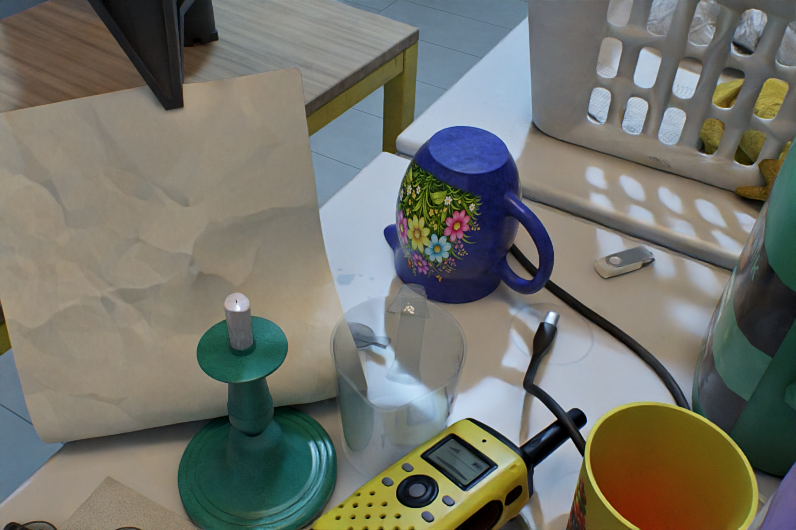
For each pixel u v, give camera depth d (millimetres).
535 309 612
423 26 3210
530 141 795
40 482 482
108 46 850
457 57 3013
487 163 550
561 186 737
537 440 454
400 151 802
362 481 491
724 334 489
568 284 635
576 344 585
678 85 876
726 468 377
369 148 2516
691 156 732
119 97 425
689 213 712
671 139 762
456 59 3001
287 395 498
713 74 661
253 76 426
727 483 378
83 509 469
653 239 704
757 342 448
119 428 487
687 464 401
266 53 850
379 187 726
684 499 412
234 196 459
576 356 576
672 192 736
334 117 833
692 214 711
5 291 466
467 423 460
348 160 2461
